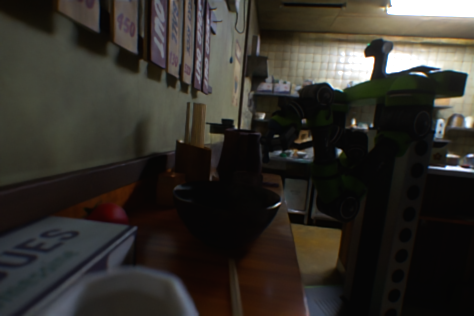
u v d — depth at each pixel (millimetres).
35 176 319
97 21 352
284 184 3158
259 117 3425
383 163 840
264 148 648
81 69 376
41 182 308
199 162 641
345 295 1355
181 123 815
